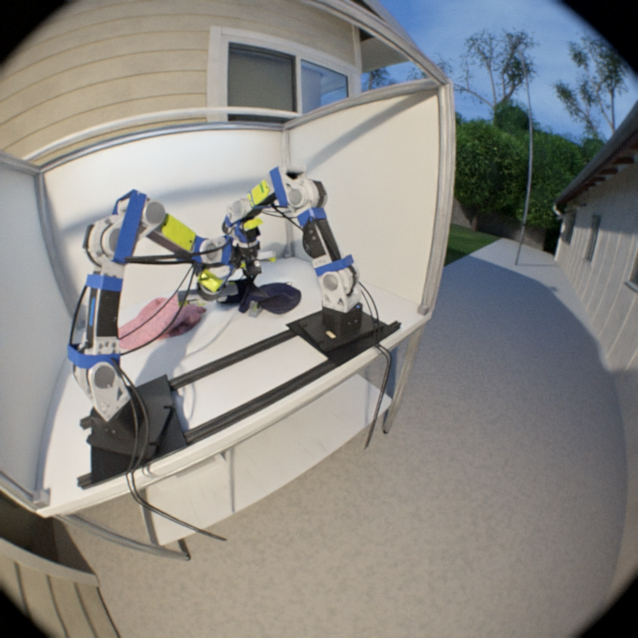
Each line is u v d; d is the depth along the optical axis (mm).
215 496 609
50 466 196
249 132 788
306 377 437
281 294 734
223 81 648
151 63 380
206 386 441
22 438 170
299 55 740
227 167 822
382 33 167
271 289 814
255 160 879
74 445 260
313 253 481
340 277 471
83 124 364
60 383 394
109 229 212
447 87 306
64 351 497
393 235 704
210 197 845
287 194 434
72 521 171
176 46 381
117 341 260
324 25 636
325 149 760
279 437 837
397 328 594
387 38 183
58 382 395
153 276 835
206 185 808
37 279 377
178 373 471
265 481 676
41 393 302
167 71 459
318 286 864
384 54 927
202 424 339
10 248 221
